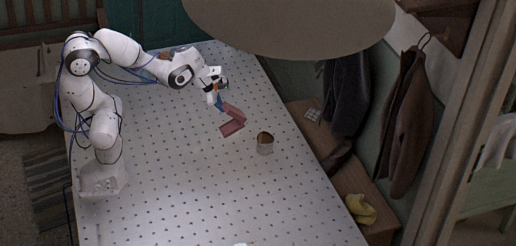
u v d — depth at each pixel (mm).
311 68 3485
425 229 2530
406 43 2480
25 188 3318
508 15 1931
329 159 2919
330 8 615
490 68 2056
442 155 2320
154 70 2311
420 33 2373
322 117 2978
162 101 2857
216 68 2318
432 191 2439
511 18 1944
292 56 591
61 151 3546
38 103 3463
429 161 2411
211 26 625
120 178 2380
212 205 2348
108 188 2362
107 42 2083
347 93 2760
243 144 2637
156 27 4069
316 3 613
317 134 3151
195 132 2688
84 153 2555
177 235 2225
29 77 3455
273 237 2234
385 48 2648
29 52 3657
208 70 2301
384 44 2652
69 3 3751
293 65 3757
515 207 3055
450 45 2167
